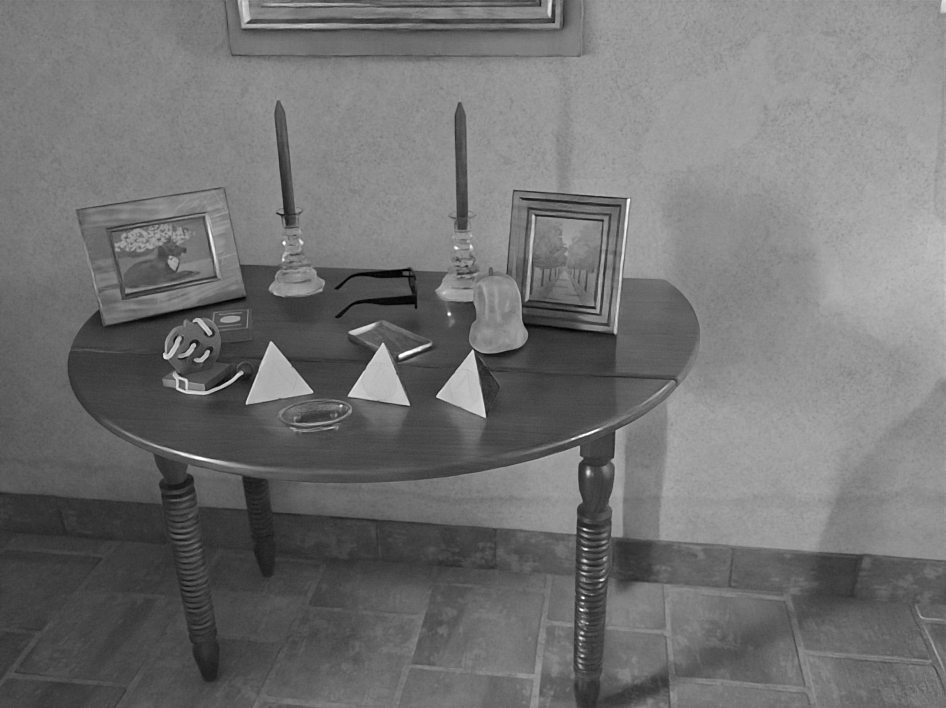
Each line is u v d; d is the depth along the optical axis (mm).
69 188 1858
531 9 1556
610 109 1646
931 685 1755
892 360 1764
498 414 1245
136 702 1743
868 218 1661
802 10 1536
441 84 1669
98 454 2124
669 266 1750
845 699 1725
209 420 1241
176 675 1805
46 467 2161
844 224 1671
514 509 2026
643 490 1960
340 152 1748
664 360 1392
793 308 1749
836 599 1983
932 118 1577
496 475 1996
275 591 2032
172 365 1400
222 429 1218
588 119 1658
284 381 1293
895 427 1820
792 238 1695
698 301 1770
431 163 1732
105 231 1516
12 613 1976
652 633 1895
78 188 1855
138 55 1726
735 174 1662
